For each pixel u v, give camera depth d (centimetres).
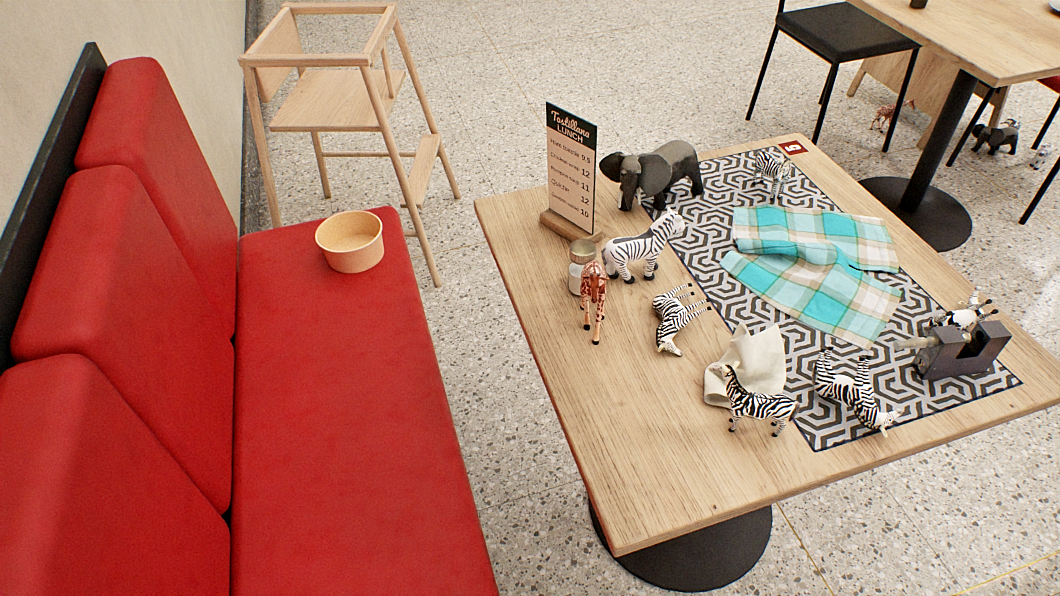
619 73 312.0
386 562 100.1
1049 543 146.6
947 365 86.1
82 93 110.2
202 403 102.8
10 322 75.3
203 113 198.4
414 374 126.1
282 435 116.7
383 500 107.5
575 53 328.2
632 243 97.7
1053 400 86.0
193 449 94.8
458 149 267.0
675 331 91.3
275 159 264.4
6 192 84.4
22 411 65.1
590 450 81.5
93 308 76.8
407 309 138.5
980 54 157.4
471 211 237.4
